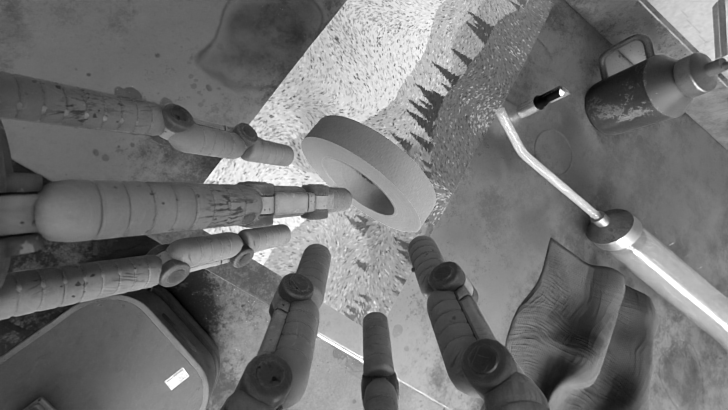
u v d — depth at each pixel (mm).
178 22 311
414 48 383
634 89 394
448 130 384
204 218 100
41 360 744
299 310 121
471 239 376
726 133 512
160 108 147
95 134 280
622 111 413
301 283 131
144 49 299
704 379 455
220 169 303
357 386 1191
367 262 335
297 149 327
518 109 415
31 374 736
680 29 457
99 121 127
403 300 342
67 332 763
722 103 479
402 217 262
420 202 230
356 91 355
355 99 353
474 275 371
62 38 282
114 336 788
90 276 127
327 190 162
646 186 472
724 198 519
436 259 144
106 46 291
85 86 282
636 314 403
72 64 281
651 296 447
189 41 312
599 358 362
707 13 428
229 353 1083
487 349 91
